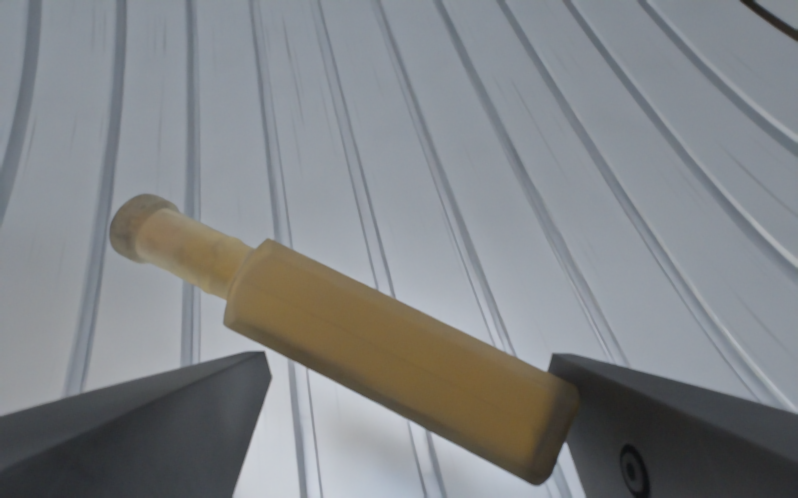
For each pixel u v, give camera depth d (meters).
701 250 0.275
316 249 0.280
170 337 0.250
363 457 0.216
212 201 0.301
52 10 0.405
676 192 0.299
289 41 0.393
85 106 0.349
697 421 0.057
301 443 0.231
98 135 0.333
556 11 0.409
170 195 0.304
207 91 0.359
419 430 0.234
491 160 0.317
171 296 0.264
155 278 0.270
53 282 0.269
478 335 0.248
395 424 0.224
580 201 0.297
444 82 0.362
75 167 0.317
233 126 0.338
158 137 0.333
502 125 0.338
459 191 0.303
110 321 0.256
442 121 0.339
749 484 0.051
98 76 0.367
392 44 0.409
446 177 0.311
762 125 0.334
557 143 0.324
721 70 0.358
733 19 0.387
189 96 0.362
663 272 0.268
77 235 0.287
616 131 0.330
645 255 0.274
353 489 0.209
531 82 0.360
